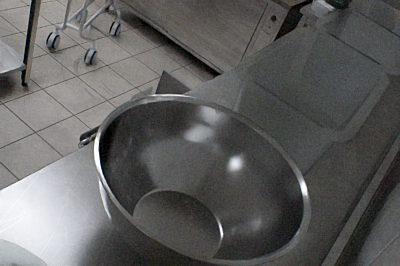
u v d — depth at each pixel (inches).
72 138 107.55
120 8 164.93
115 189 17.25
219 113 19.38
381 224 19.20
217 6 134.23
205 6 136.47
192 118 19.47
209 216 19.23
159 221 18.11
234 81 28.58
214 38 138.79
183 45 145.83
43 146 102.53
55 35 129.97
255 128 19.17
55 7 149.89
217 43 138.85
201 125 19.68
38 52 128.25
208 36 139.72
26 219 16.20
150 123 18.76
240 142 19.62
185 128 19.64
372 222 21.90
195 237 18.12
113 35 149.11
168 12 145.80
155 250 13.77
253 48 132.33
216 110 19.33
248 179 19.48
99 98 122.21
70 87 121.49
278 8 123.72
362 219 26.20
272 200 18.46
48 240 15.88
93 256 16.02
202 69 152.28
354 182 24.83
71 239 16.23
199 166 19.95
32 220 16.26
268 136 18.96
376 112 32.17
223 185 19.73
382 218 20.03
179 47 158.17
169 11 145.44
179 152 19.79
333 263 17.50
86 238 16.47
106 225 17.20
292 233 15.81
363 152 27.51
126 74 134.95
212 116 19.48
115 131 17.08
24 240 15.56
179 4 141.33
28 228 15.96
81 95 120.57
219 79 28.14
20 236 15.62
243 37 133.19
